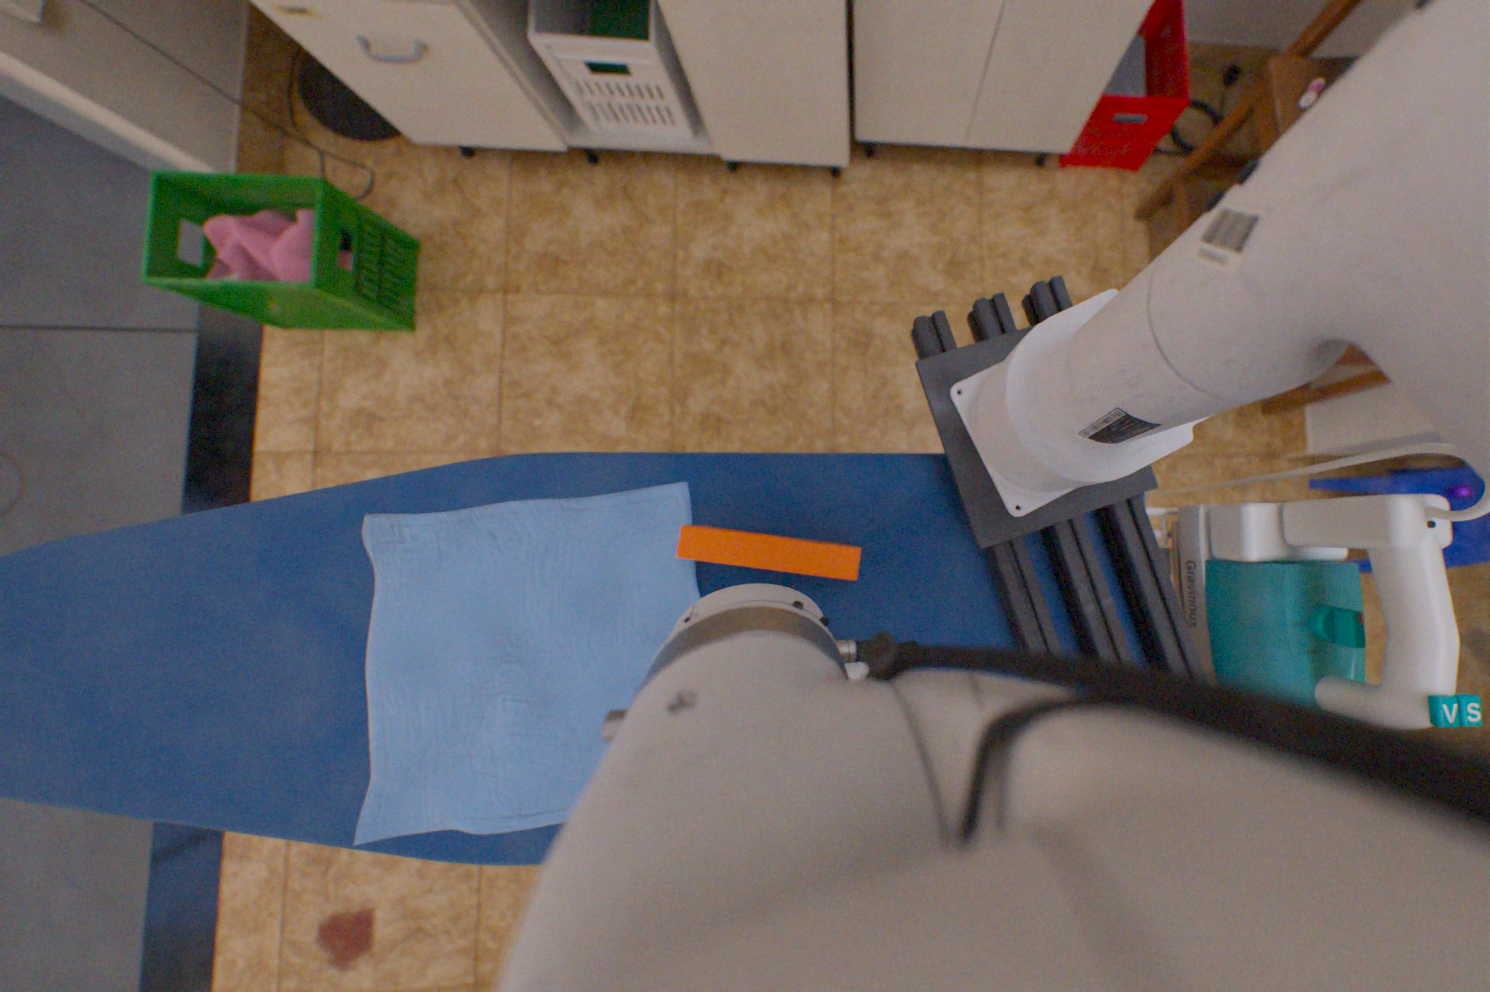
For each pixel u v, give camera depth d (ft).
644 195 4.069
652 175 4.087
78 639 1.003
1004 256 4.308
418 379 3.815
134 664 1.008
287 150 3.848
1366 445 3.851
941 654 0.308
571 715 1.067
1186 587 1.245
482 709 1.055
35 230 3.653
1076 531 1.101
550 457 1.110
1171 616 1.109
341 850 3.546
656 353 3.988
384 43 2.876
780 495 1.146
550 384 3.899
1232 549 1.116
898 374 4.151
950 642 1.157
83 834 3.416
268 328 3.746
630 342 3.976
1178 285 0.461
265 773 1.015
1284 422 4.375
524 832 1.050
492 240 3.937
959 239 4.284
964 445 1.070
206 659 1.020
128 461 3.601
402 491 1.076
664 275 4.038
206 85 3.424
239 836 3.497
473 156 3.962
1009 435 0.857
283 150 3.846
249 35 3.650
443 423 3.808
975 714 0.260
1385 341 0.347
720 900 0.189
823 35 2.856
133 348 3.656
